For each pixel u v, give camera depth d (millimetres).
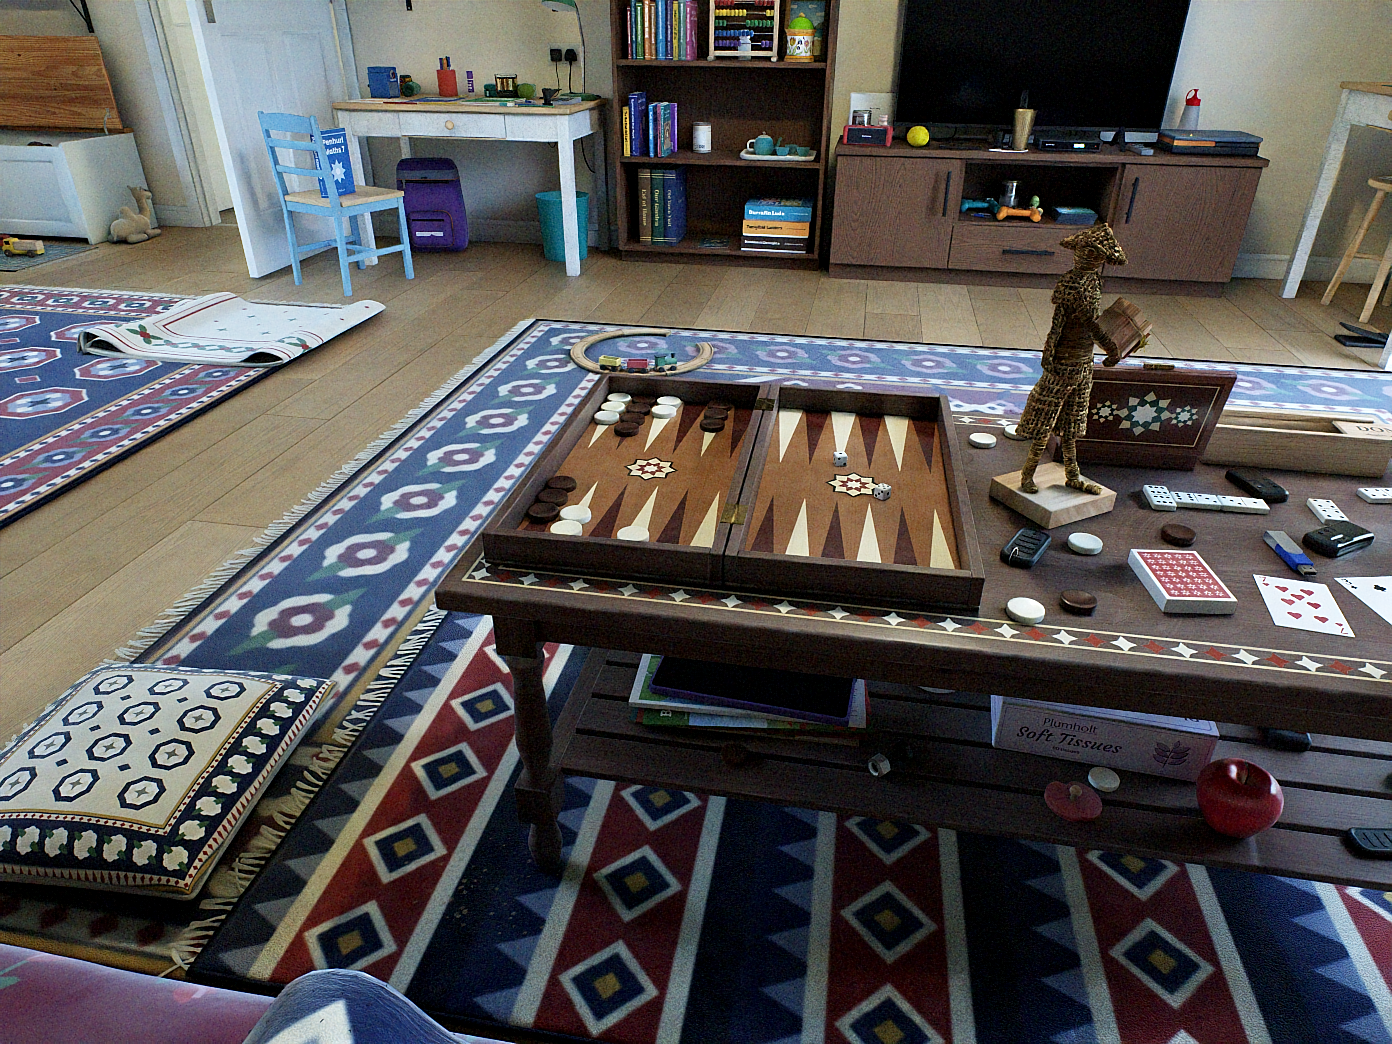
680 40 3430
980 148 3312
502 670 1429
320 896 1060
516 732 987
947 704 1158
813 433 1165
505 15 3764
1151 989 965
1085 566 896
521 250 4064
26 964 661
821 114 3703
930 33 3311
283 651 1480
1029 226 3410
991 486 1021
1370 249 3600
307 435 2264
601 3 3678
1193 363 2755
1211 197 3236
